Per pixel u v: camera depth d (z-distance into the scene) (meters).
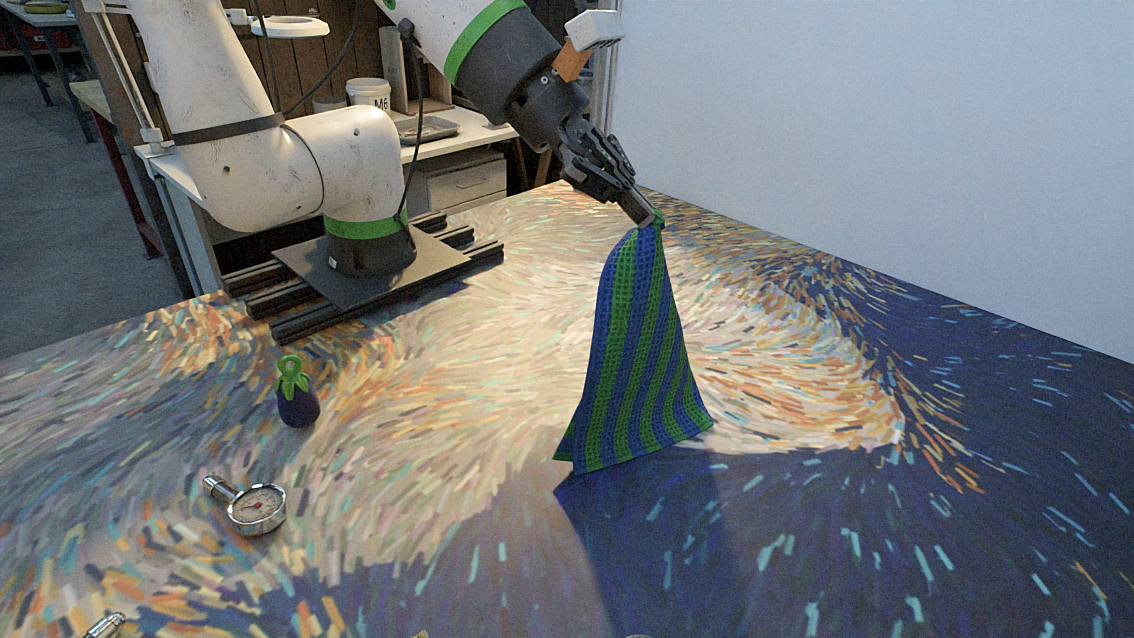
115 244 2.830
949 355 0.928
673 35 1.271
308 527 0.602
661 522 0.632
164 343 0.843
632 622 0.538
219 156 0.715
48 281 2.524
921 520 0.653
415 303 0.969
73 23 3.677
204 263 1.946
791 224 1.247
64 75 3.769
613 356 0.632
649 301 0.618
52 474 0.640
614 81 1.421
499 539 0.603
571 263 1.117
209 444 0.688
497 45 0.516
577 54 0.526
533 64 0.519
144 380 0.775
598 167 0.560
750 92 1.200
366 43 2.305
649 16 1.293
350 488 0.647
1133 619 0.568
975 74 0.936
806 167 1.179
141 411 0.727
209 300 0.942
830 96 1.098
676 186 1.414
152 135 1.778
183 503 0.618
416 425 0.733
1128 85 0.822
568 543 0.604
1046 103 0.890
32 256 2.692
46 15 3.763
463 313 0.952
